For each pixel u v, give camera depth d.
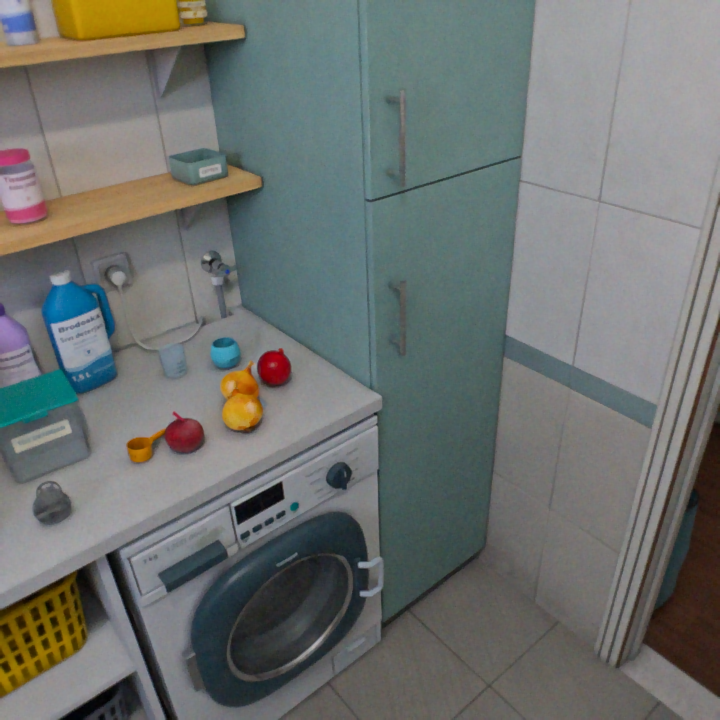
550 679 1.799
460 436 1.738
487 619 1.971
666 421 1.385
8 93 1.264
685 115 1.142
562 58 1.284
